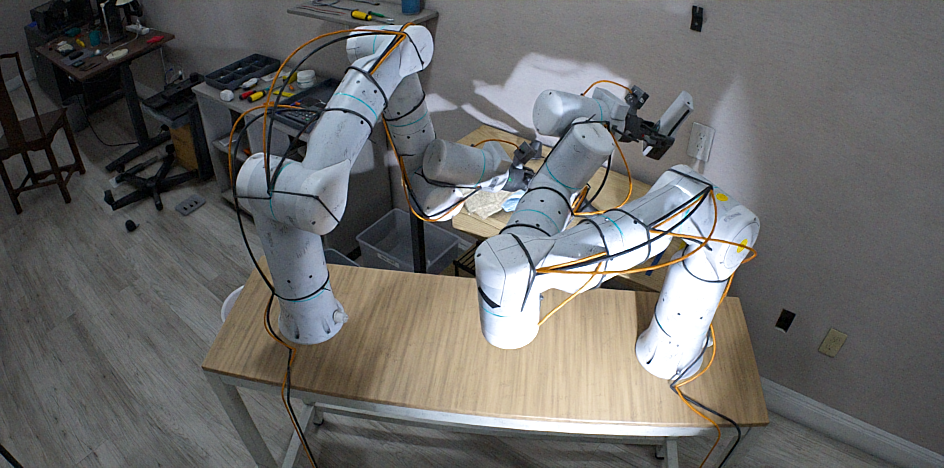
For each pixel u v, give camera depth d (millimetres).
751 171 1569
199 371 2049
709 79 1513
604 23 1626
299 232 1098
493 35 1890
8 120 2494
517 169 1444
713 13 1404
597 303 1343
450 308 1327
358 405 1144
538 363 1199
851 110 1280
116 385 1940
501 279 847
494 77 1981
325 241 2397
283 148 2574
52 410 1782
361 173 2418
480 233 1712
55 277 2418
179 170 3236
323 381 1146
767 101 1433
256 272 1407
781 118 1429
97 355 2051
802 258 1585
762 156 1523
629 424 1076
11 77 4614
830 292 1568
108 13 3124
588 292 1373
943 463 1475
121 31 3093
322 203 992
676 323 1085
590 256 880
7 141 2561
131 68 4088
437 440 1875
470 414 1106
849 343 1594
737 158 1579
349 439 1861
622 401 1115
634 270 796
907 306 1397
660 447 1755
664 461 1786
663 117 1320
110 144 3539
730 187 1639
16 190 2765
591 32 1668
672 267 1057
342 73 2459
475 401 1119
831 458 1710
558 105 1144
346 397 1128
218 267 2546
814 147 1403
